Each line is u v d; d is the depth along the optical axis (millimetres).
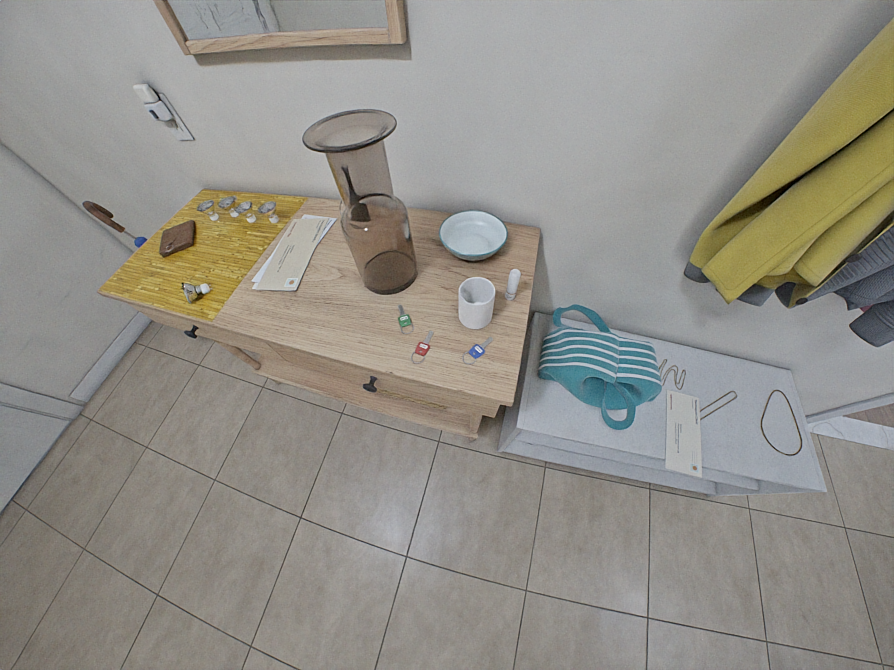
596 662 825
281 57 477
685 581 928
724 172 463
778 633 829
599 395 800
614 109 438
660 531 1016
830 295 592
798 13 283
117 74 552
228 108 585
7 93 647
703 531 1007
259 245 678
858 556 924
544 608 910
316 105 548
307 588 939
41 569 917
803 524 993
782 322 706
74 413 1230
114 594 894
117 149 759
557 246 727
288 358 670
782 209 374
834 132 285
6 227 909
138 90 550
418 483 1132
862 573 895
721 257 480
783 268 395
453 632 880
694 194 513
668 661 814
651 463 912
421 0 374
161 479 1111
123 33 474
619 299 823
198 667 805
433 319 560
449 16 385
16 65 568
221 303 589
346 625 886
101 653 804
